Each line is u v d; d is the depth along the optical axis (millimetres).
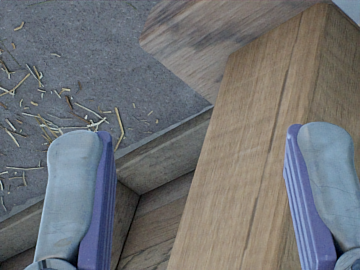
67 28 1468
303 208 159
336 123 305
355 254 148
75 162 166
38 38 1507
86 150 168
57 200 160
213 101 397
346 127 309
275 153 290
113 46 1475
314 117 297
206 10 353
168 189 1678
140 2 1377
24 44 1529
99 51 1494
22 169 1860
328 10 331
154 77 1513
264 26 352
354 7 330
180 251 300
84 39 1479
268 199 277
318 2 335
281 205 271
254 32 356
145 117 1610
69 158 167
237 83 347
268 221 269
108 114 1630
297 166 166
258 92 327
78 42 1489
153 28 374
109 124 1655
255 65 344
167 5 378
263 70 335
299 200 161
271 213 270
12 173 1883
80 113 1650
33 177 1875
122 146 1701
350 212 156
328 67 315
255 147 304
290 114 299
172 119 1594
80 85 1579
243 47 363
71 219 156
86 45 1490
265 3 342
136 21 1413
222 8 350
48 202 161
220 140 328
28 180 1890
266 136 302
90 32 1462
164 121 1605
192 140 1565
